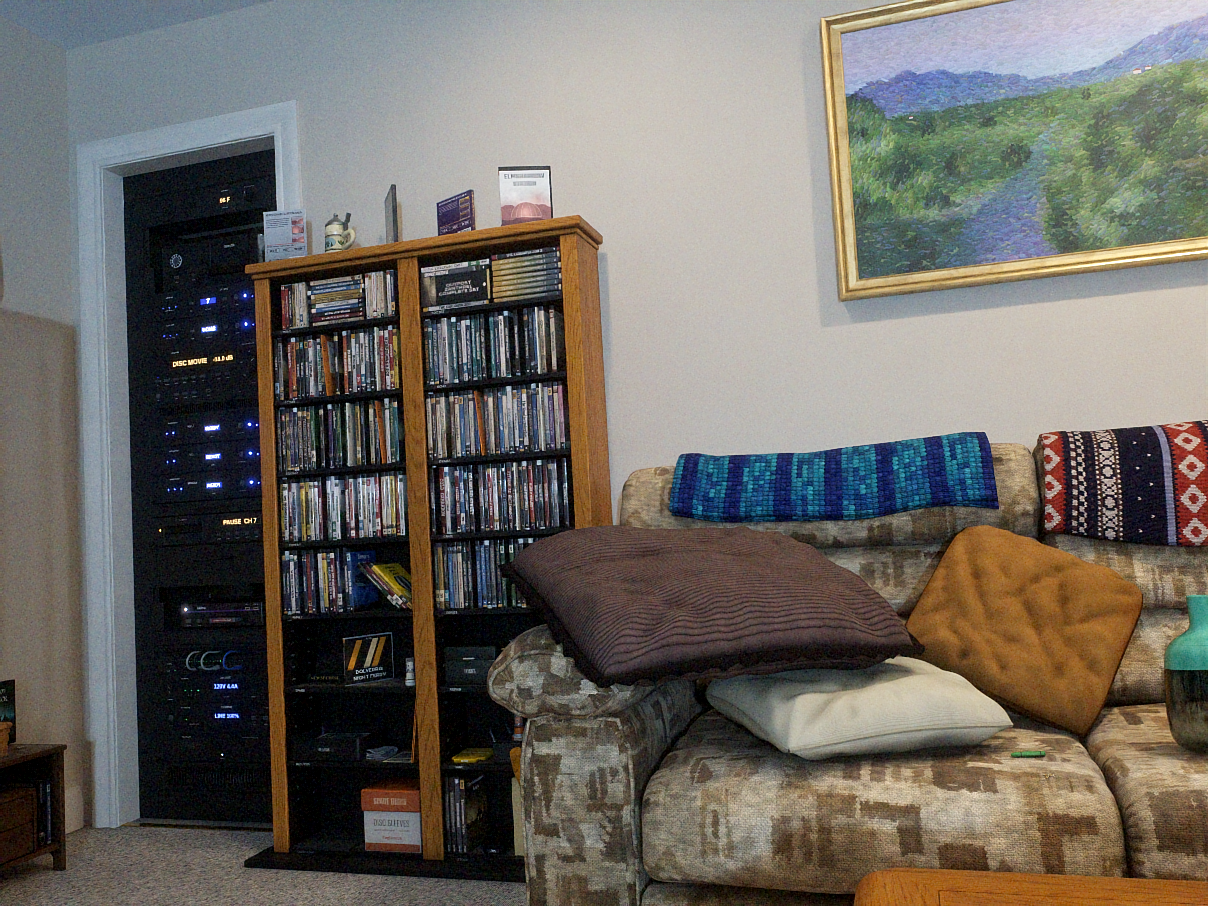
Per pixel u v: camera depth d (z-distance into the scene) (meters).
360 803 2.714
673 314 2.570
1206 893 0.895
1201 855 1.307
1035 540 1.988
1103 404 2.263
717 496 2.126
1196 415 2.206
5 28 2.986
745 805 1.487
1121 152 2.252
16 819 2.498
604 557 1.733
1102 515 1.911
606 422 2.574
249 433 3.031
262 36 2.983
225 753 3.007
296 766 2.660
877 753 1.555
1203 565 1.858
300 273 2.667
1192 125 2.212
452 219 2.607
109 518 3.069
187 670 3.010
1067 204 2.281
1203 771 1.400
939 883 0.952
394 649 2.727
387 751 2.586
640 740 1.694
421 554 2.522
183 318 3.123
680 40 2.596
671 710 1.924
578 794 1.661
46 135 3.103
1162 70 2.235
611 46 2.652
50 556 3.003
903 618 2.021
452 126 2.782
